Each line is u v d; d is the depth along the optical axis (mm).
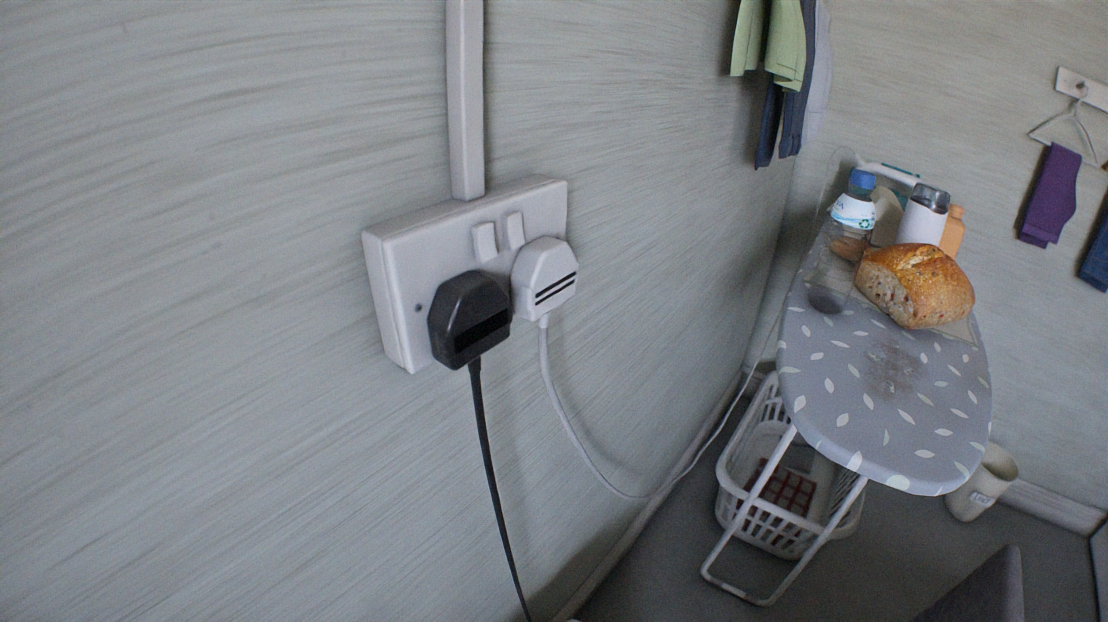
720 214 743
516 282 287
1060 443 918
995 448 1074
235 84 142
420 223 231
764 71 717
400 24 194
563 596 840
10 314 85
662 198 523
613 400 620
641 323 603
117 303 127
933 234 641
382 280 226
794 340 524
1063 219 744
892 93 996
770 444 1468
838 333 540
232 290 173
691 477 1357
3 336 83
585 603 984
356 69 186
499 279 285
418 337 244
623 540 1048
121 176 115
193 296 157
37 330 96
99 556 124
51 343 103
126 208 121
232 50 135
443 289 238
